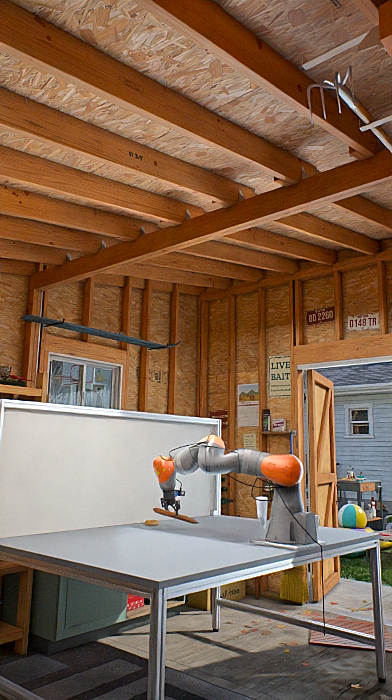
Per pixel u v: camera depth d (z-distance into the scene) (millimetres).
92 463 3378
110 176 2900
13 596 3799
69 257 4198
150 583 1980
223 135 2354
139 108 1964
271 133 2565
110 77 1866
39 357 4327
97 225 3371
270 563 2462
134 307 5304
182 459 3079
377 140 2624
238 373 5655
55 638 3450
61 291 4661
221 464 2909
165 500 3305
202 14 1607
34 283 4359
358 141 2437
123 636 3843
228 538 2992
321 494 5333
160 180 2647
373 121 1700
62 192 2694
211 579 2173
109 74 1864
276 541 2768
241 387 5596
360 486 9036
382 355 4595
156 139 2521
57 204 3155
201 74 2034
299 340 5147
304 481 4980
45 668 3253
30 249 3939
